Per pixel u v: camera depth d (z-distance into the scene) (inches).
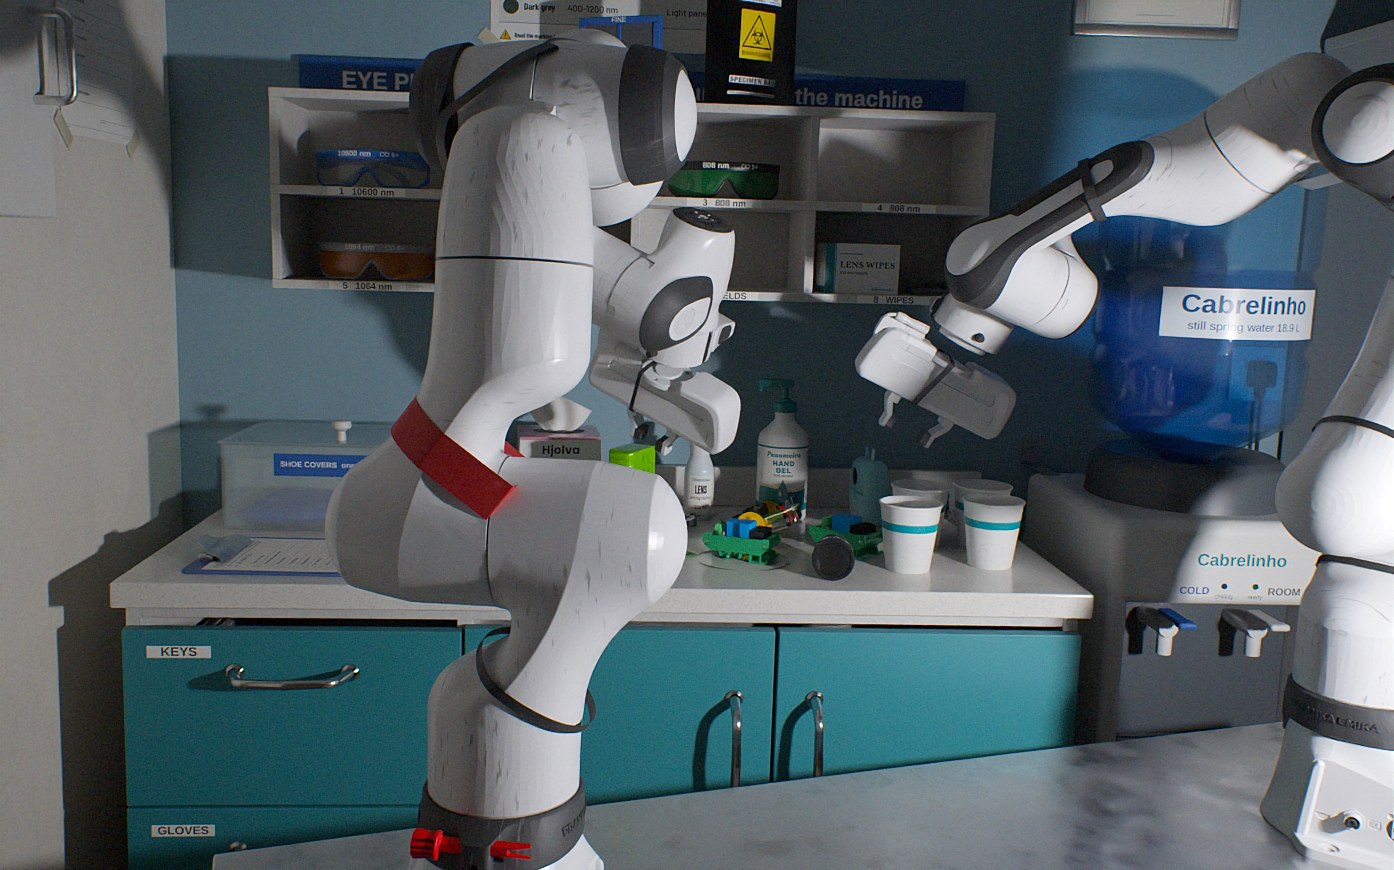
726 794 47.04
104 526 60.35
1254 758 52.13
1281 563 59.13
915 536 57.22
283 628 54.22
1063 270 52.60
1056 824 45.46
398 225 69.14
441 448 31.90
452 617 55.08
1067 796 47.83
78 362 57.01
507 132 31.73
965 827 44.98
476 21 68.04
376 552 32.41
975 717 56.32
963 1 69.32
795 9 66.53
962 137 68.15
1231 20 69.79
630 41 64.62
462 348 31.90
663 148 34.74
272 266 69.42
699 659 55.18
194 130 68.09
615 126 34.43
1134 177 47.34
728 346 71.53
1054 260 52.51
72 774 57.56
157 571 54.64
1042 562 60.75
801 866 41.77
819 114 63.23
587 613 32.27
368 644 54.24
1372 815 43.30
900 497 59.65
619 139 34.56
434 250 69.45
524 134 31.77
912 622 56.30
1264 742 53.90
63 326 55.40
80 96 56.58
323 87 67.57
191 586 52.94
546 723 32.87
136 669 53.83
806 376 72.05
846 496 72.02
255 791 54.96
